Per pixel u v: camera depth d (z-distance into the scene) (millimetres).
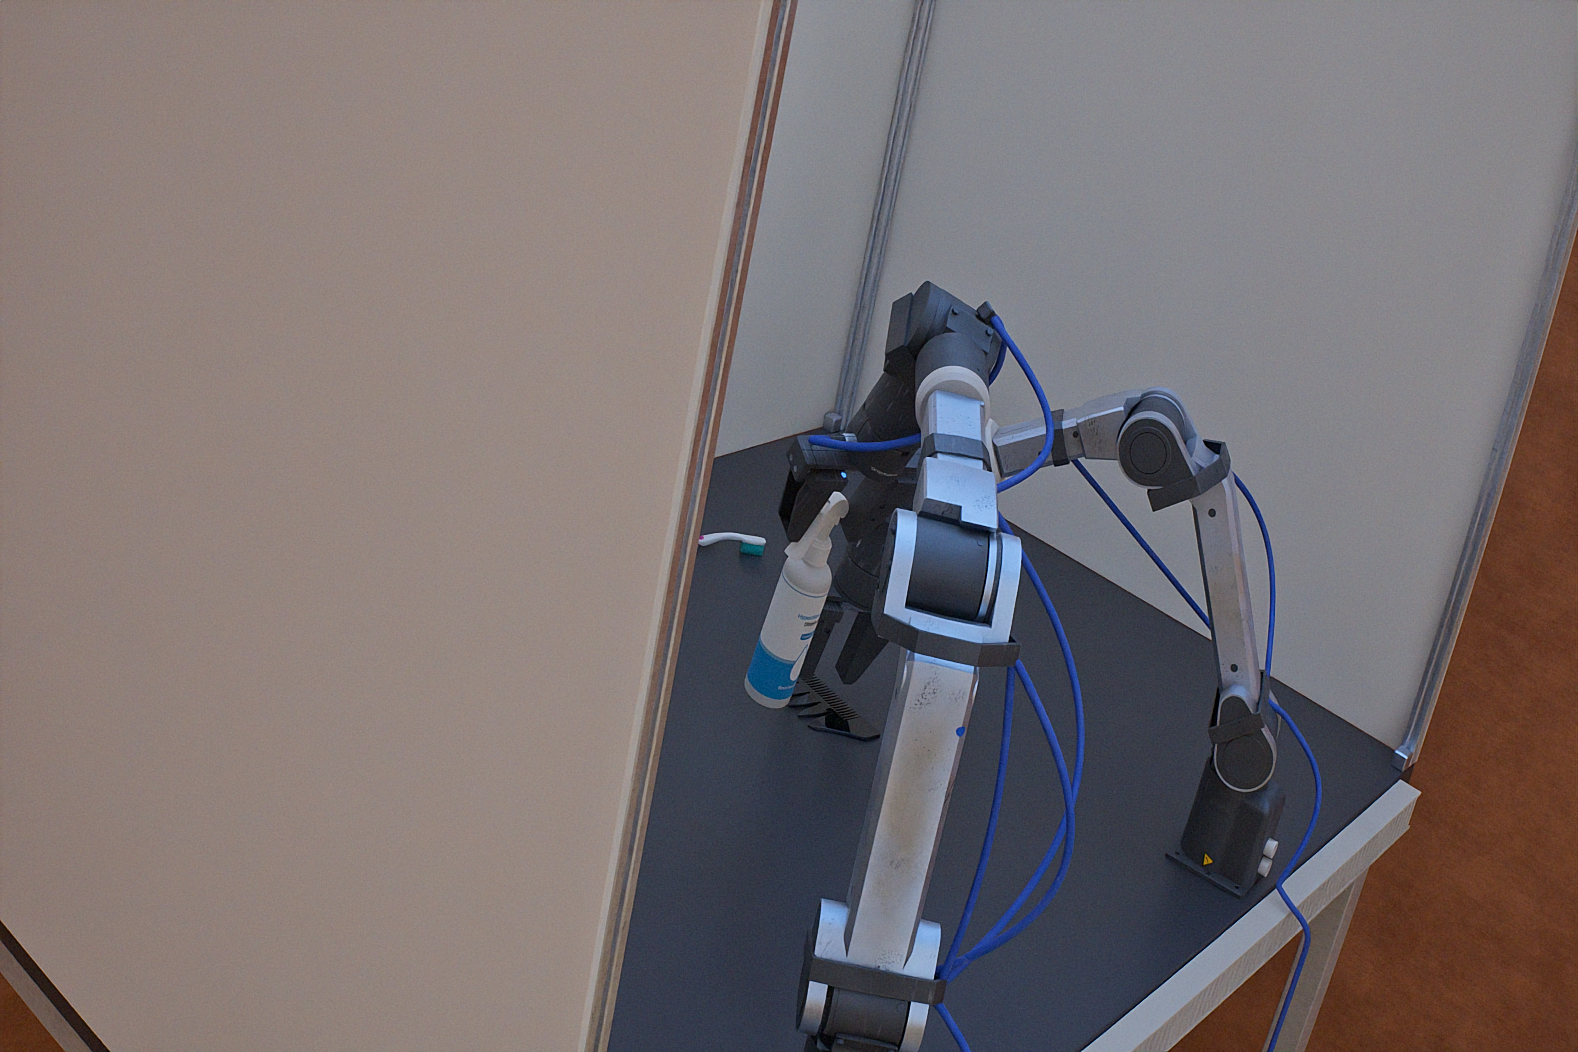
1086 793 2053
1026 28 2469
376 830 1129
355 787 1136
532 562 1006
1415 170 2165
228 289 1143
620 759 987
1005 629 1382
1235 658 1904
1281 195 2281
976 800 1994
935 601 1388
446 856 1090
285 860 1197
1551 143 2053
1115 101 2404
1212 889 1945
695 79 886
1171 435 1842
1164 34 2345
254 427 1146
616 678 979
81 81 1220
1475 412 2164
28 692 1388
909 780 1384
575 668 997
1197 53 2321
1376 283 2220
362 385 1073
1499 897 2775
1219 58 2303
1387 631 2278
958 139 2563
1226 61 2298
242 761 1210
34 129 1267
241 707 1201
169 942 1310
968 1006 1699
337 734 1139
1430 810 2835
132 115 1185
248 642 1185
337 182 1062
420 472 1052
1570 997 2714
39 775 1398
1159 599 2476
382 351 1058
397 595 1081
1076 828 1990
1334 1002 2987
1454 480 2194
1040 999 1729
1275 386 2326
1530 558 2675
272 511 1147
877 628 1381
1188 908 1906
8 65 1280
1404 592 2256
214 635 1208
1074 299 2489
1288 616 2361
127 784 1311
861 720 2071
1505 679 2726
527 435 993
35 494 1335
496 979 1080
